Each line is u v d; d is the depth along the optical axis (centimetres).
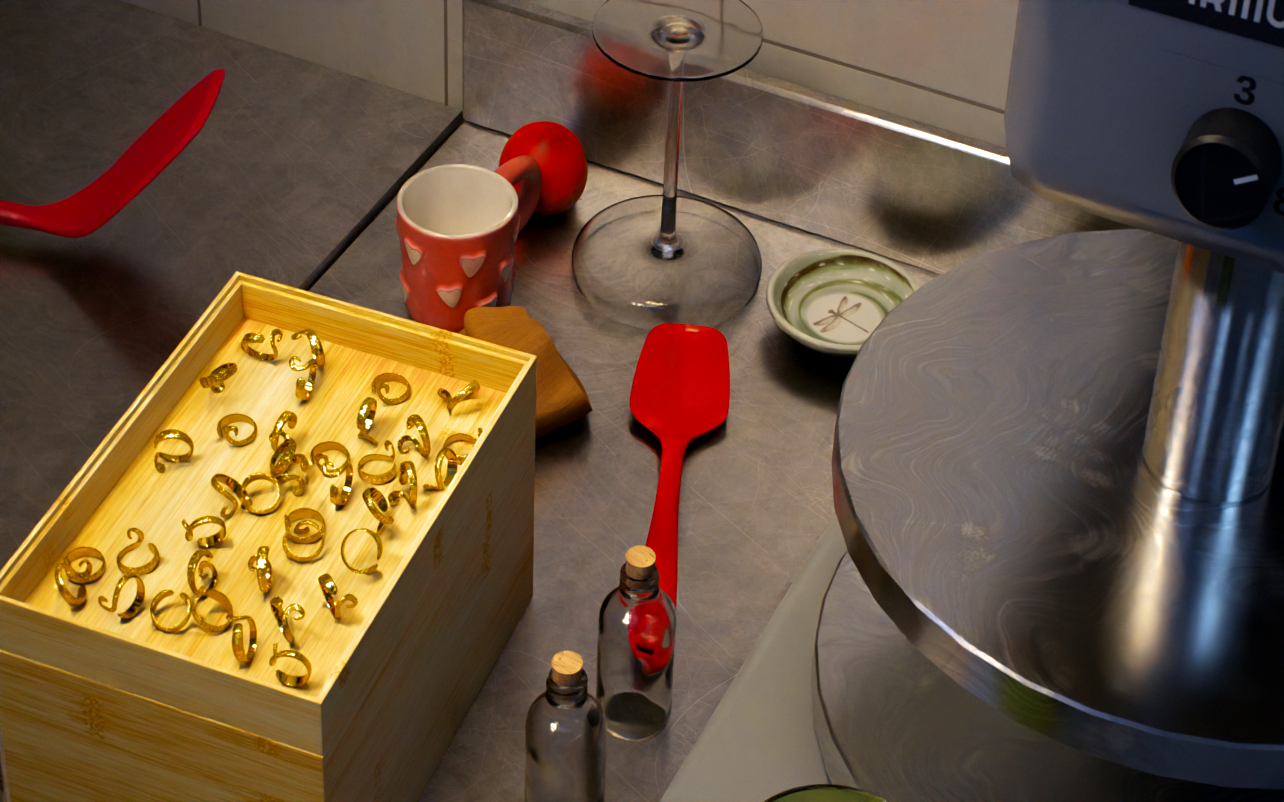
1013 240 166.6
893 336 129.0
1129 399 126.0
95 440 156.2
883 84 168.9
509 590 143.1
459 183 165.5
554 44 175.0
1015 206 165.3
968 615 114.8
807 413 160.0
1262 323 115.0
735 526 152.3
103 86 183.7
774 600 147.9
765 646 135.6
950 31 164.8
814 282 167.7
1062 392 126.3
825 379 162.4
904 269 171.0
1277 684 112.3
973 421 124.5
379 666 125.9
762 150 171.8
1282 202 105.2
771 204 173.6
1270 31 101.8
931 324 129.8
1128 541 118.6
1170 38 103.9
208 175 176.3
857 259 168.1
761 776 128.9
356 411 138.3
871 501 120.1
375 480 133.9
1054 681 112.0
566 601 147.3
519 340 155.6
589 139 177.7
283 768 122.7
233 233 171.6
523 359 138.5
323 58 188.8
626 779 137.7
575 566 149.5
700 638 145.5
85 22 189.6
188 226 172.0
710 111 172.1
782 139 170.6
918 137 166.0
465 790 136.8
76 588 127.9
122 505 132.4
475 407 138.9
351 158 178.2
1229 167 102.8
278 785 123.5
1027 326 130.0
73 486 129.9
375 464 135.3
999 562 117.4
